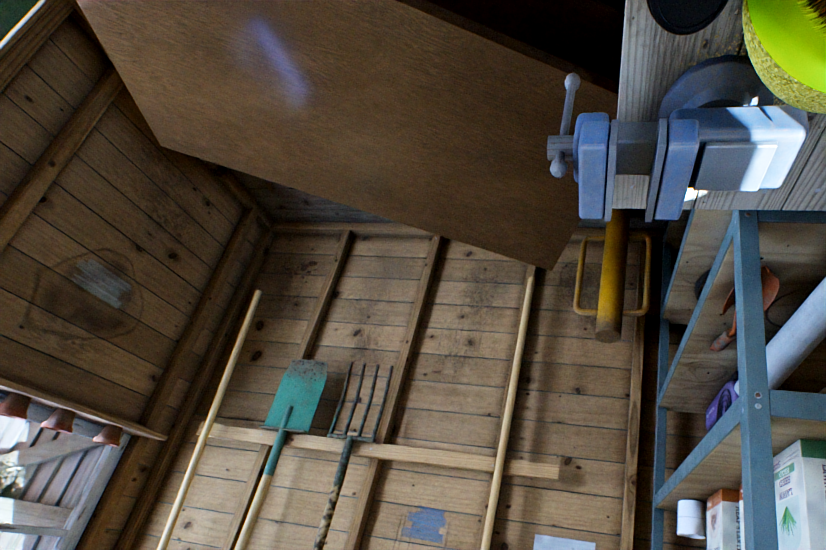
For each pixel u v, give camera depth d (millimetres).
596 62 1108
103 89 1382
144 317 1608
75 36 1335
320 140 1123
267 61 953
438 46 872
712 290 872
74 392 1415
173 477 1694
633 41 445
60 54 1304
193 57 971
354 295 1926
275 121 1091
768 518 529
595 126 445
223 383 1636
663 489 1203
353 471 1603
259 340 1900
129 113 1499
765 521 528
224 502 1624
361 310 1888
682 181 456
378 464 1562
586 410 1573
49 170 1269
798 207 596
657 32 434
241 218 1977
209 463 1697
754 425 574
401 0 815
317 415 1715
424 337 1790
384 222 2008
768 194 584
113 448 1535
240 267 2005
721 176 472
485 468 1454
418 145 1092
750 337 623
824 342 977
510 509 1472
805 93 337
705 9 327
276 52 932
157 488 1670
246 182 1907
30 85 1244
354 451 1543
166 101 1085
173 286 1705
